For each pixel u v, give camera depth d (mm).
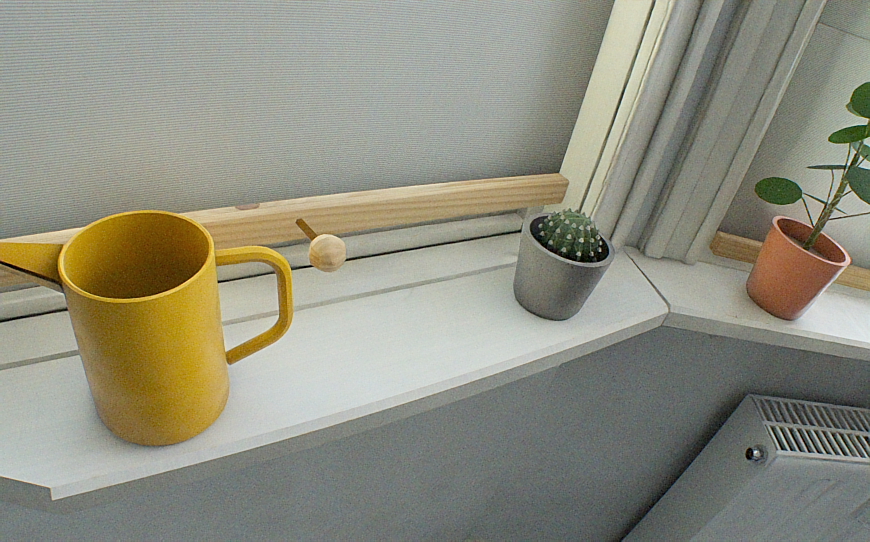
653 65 417
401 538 822
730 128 488
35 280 227
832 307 573
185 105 298
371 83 353
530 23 384
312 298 419
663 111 464
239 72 303
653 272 551
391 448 617
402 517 767
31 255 235
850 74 476
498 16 367
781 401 681
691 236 564
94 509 428
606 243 444
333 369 365
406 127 389
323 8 304
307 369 360
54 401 293
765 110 469
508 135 444
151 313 233
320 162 371
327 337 388
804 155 534
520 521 955
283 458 523
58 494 251
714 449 730
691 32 423
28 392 293
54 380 305
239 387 336
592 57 436
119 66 265
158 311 235
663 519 818
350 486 627
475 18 359
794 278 494
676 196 529
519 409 730
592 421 774
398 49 346
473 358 399
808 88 490
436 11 342
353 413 341
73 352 329
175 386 265
